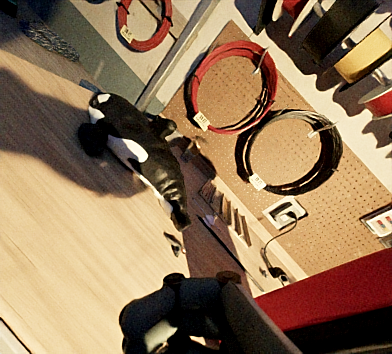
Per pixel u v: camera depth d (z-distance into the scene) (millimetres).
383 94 405
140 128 272
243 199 717
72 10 753
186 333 68
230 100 628
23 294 96
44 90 252
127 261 161
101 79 801
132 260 166
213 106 654
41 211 133
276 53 562
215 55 548
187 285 70
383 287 100
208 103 657
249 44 509
